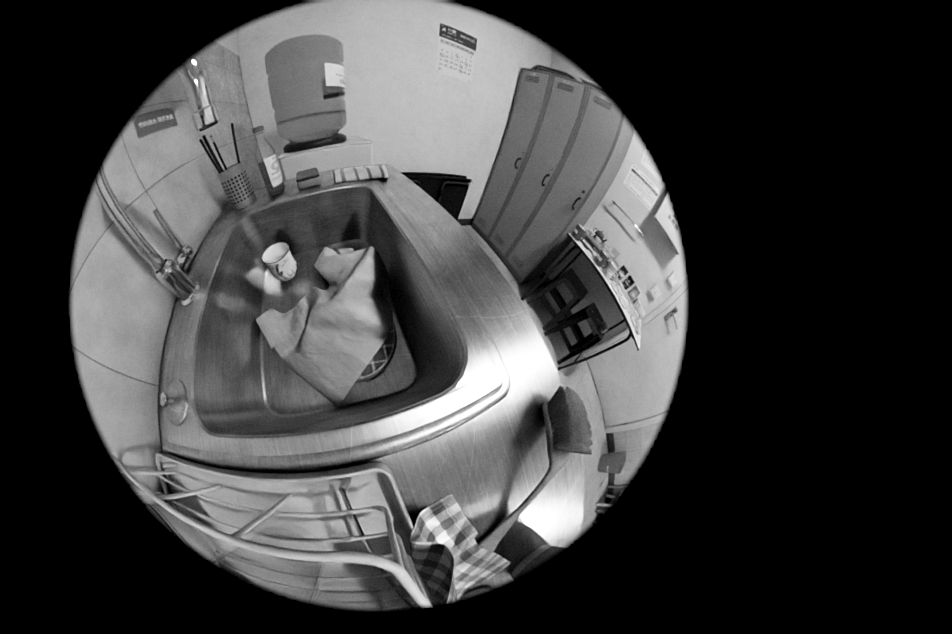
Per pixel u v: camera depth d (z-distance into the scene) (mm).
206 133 200
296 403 277
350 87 484
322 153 423
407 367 321
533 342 169
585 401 674
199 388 137
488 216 1419
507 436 116
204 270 229
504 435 117
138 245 79
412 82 491
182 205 198
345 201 399
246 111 380
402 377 311
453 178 1068
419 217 295
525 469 89
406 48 272
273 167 311
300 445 115
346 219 444
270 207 339
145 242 90
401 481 102
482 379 149
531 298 1148
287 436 119
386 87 514
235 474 76
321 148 407
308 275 437
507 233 1268
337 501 86
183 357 143
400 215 292
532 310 1162
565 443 64
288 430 136
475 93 525
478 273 226
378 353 298
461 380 150
